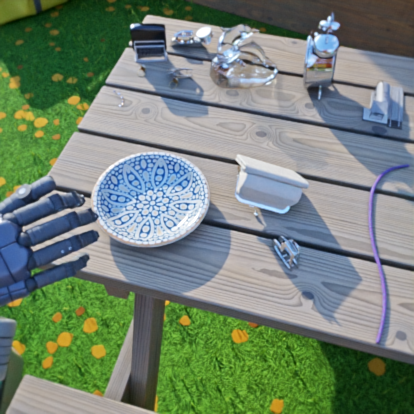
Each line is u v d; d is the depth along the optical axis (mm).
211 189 743
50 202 397
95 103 869
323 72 823
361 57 975
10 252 365
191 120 845
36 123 1875
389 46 2145
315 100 885
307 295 628
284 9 2256
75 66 2117
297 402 1222
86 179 752
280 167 739
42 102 1957
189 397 1226
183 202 717
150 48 936
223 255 665
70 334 1328
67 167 767
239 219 706
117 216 698
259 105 873
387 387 1250
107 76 2075
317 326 600
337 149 804
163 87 902
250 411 1207
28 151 1777
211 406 1213
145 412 803
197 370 1270
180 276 642
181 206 712
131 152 791
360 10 2077
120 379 873
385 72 944
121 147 798
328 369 1277
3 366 586
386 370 1278
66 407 806
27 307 1377
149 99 880
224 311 629
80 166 769
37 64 2121
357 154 797
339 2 2097
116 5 2457
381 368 1281
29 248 375
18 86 2021
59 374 1257
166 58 958
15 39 2245
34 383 830
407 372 1276
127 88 906
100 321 1353
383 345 586
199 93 892
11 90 2003
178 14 2411
